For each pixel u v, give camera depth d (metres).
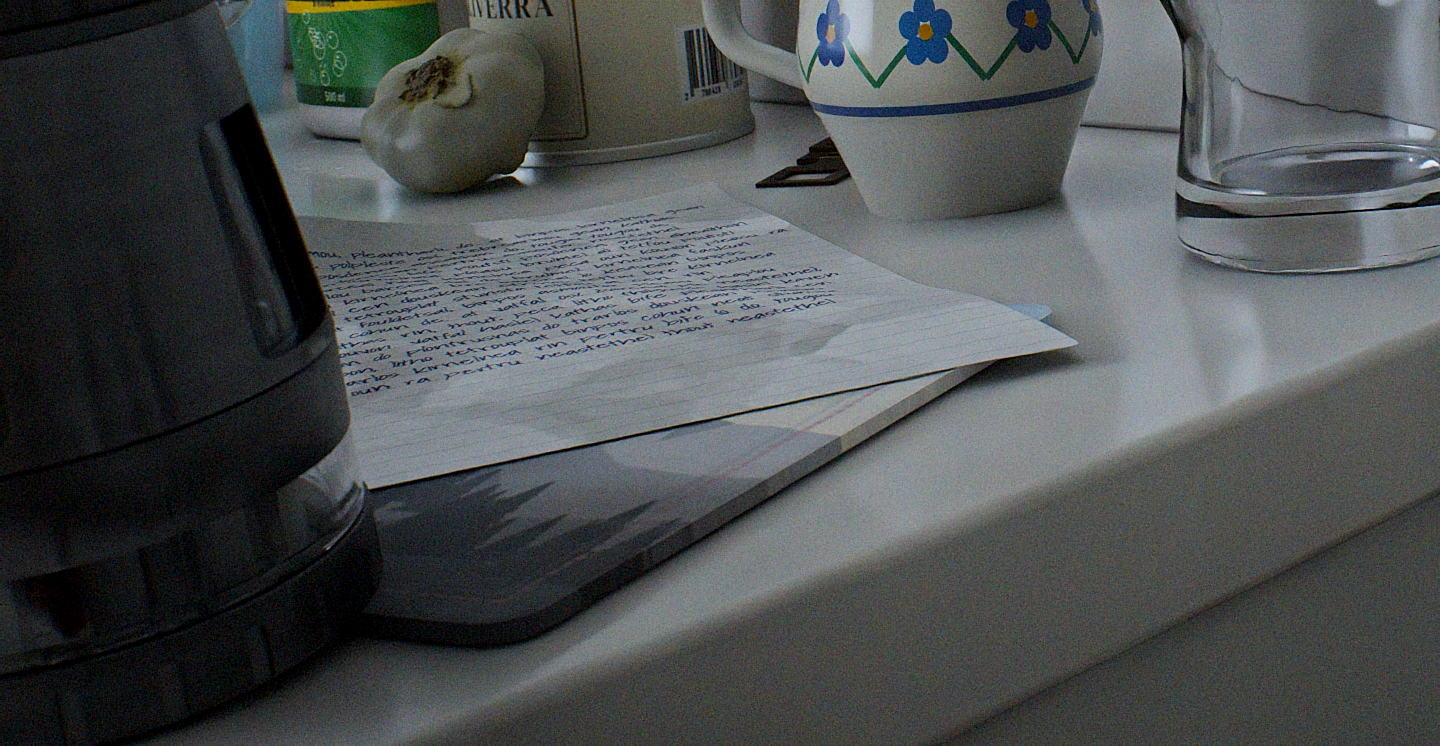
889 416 0.340
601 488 0.312
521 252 0.494
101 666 0.242
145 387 0.243
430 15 0.675
